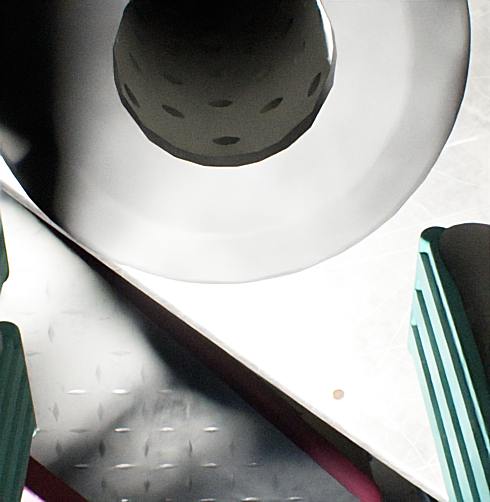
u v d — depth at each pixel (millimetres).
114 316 934
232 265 148
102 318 934
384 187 145
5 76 136
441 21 136
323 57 150
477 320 114
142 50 178
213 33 213
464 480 108
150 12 209
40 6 131
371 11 134
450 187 279
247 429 988
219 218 144
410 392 303
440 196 280
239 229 145
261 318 291
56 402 965
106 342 944
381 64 137
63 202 143
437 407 123
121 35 162
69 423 975
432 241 126
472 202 281
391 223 282
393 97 139
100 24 133
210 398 972
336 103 138
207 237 145
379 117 140
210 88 177
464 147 275
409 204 280
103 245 146
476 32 263
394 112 139
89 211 143
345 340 295
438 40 137
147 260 147
